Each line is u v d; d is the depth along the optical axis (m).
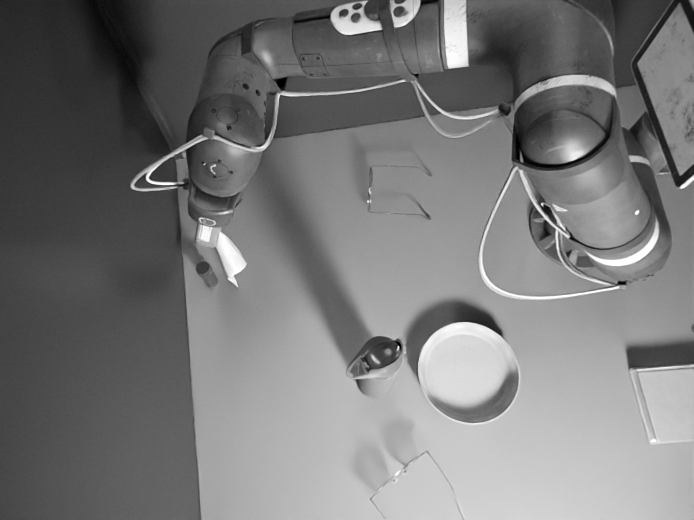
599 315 1.164
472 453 1.048
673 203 1.278
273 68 0.699
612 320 1.160
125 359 0.754
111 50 0.933
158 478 0.806
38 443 0.500
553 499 1.018
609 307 1.172
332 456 1.042
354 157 1.315
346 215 1.251
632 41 1.254
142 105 1.079
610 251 0.715
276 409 1.075
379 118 1.340
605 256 0.745
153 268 0.964
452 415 1.061
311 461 1.038
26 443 0.481
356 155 1.318
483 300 1.174
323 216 1.249
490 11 0.594
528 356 1.126
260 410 1.074
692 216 1.265
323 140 1.334
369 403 1.083
